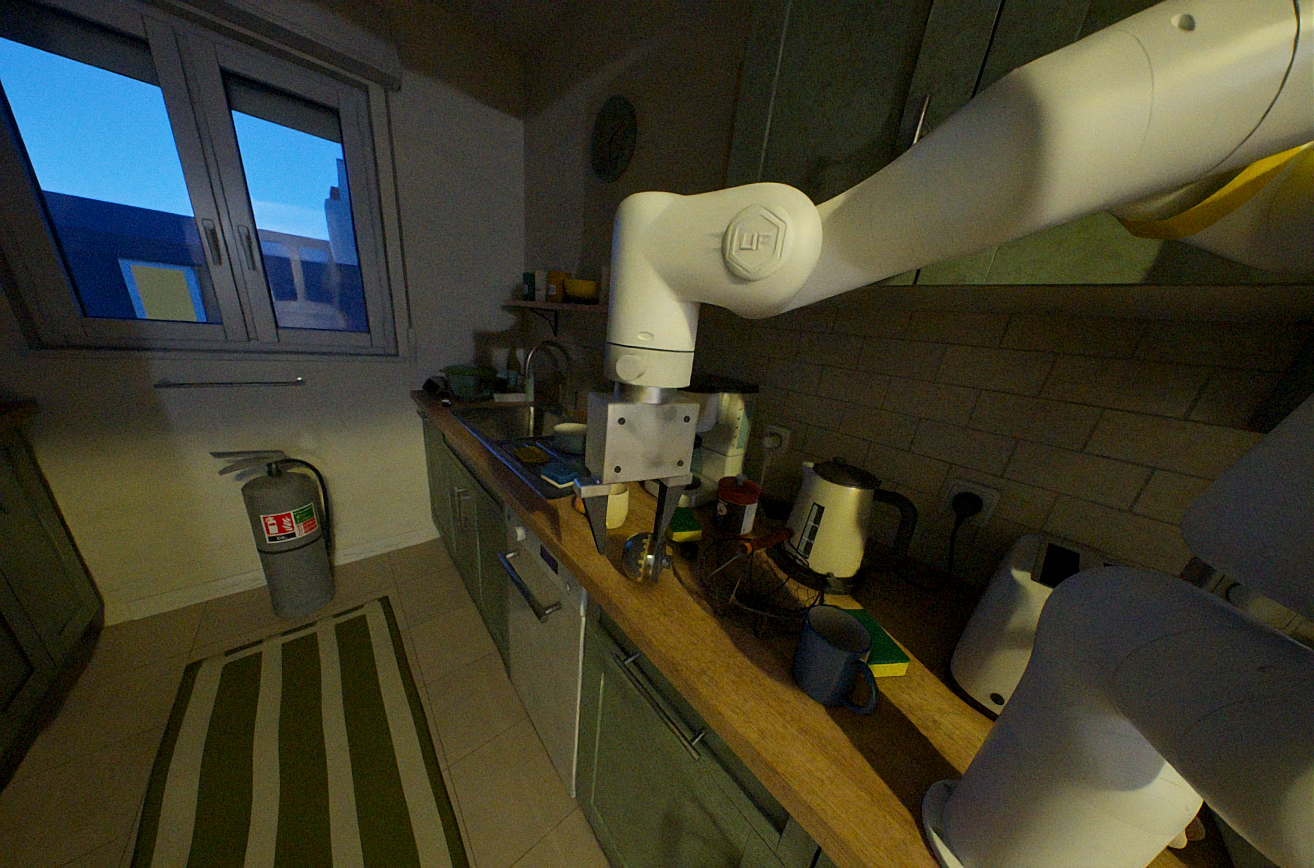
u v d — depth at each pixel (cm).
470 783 108.3
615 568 68.8
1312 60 14.7
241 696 124.0
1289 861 16.9
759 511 97.1
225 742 111.2
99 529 134.9
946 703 49.2
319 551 158.0
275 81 133.0
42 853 87.0
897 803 37.7
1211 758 18.6
